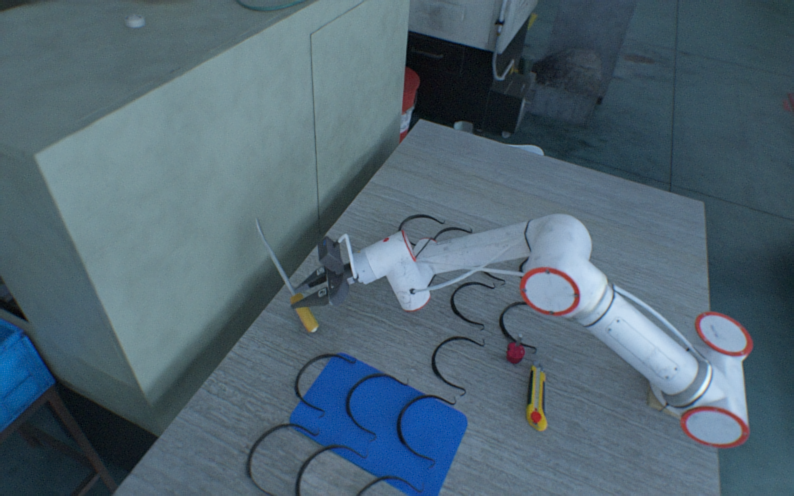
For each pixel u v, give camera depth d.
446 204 1.727
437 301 1.407
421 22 3.440
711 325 1.118
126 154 0.915
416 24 3.463
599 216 1.747
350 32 1.556
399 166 1.869
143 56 1.025
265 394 1.161
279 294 1.379
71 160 0.818
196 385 1.361
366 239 1.567
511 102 3.585
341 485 1.028
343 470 1.050
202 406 1.127
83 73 0.953
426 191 1.771
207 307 1.298
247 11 1.248
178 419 1.101
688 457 1.133
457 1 3.265
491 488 1.048
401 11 1.875
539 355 1.302
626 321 0.984
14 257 1.013
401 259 1.199
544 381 1.225
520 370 1.264
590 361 1.301
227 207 1.248
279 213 1.496
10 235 0.959
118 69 0.976
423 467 1.066
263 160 1.332
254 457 1.055
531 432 1.146
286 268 1.647
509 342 1.324
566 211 1.753
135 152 0.933
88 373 1.242
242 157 1.243
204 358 1.357
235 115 1.169
